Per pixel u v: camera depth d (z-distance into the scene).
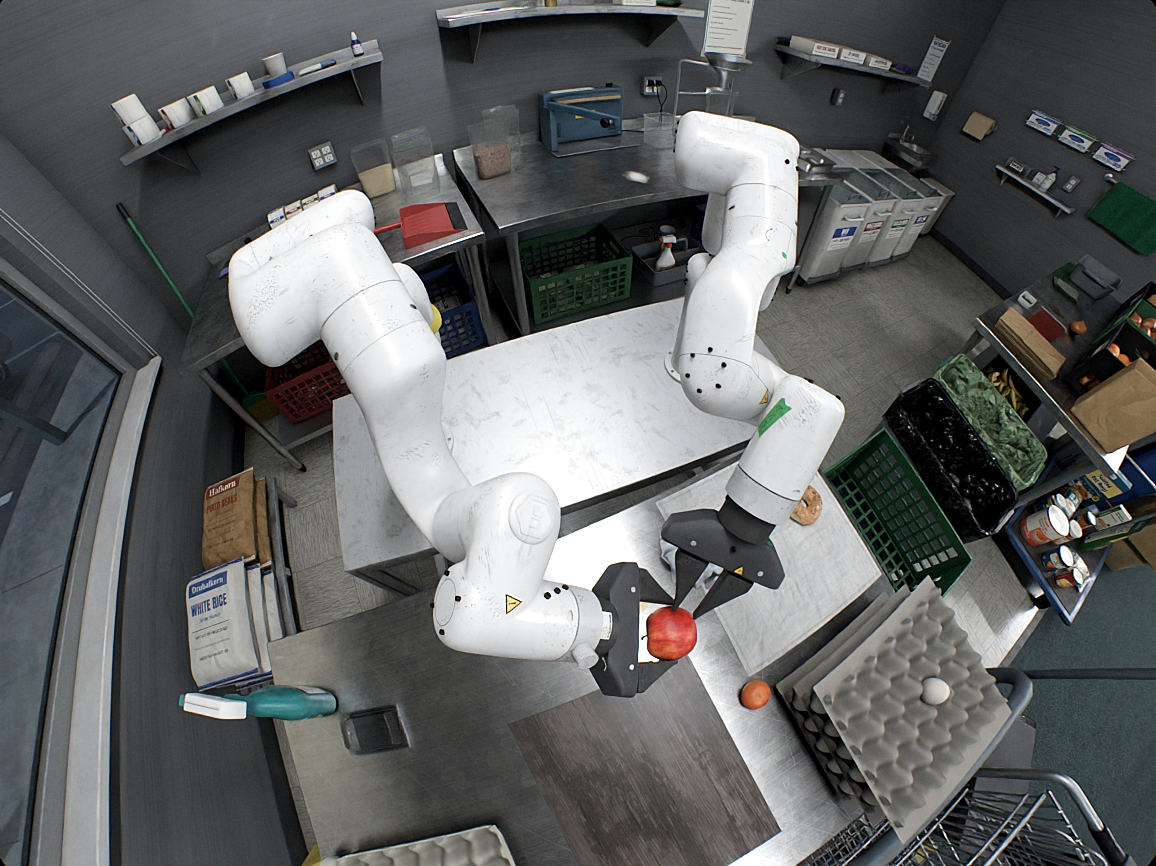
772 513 0.359
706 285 0.362
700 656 0.627
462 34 1.150
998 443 1.107
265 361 0.272
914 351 2.167
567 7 1.031
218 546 1.197
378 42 1.047
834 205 1.819
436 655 0.633
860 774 0.401
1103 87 1.287
